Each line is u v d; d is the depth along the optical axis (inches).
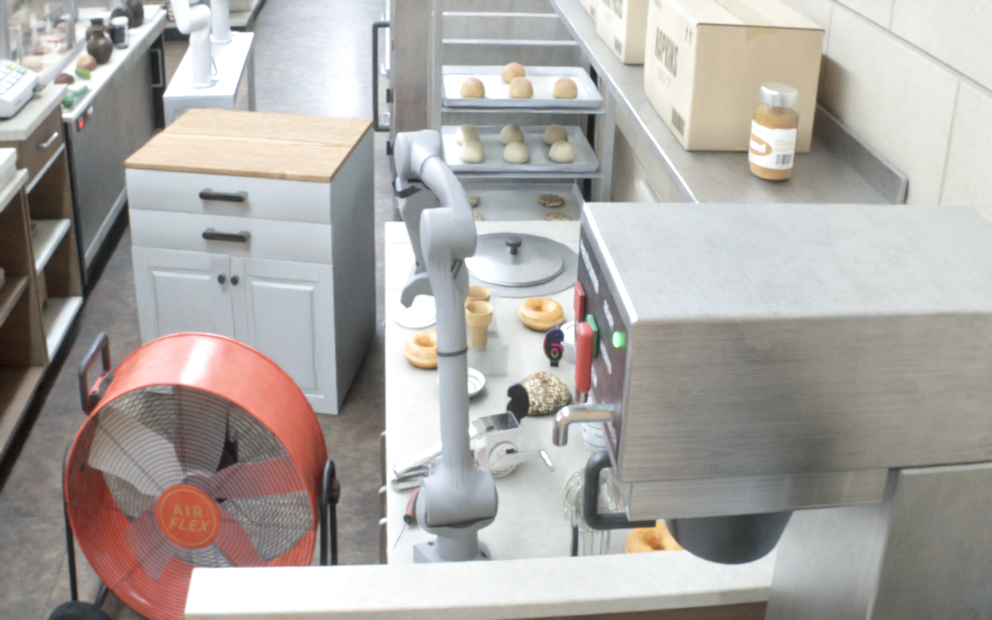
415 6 125.60
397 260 99.93
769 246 37.64
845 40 60.45
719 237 38.12
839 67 61.45
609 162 113.58
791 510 36.22
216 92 174.69
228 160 136.82
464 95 113.13
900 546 37.27
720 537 38.52
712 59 58.08
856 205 41.82
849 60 60.00
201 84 176.95
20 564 114.21
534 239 105.29
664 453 34.33
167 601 103.60
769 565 55.53
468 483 60.09
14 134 131.34
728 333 32.93
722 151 60.38
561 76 123.80
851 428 34.94
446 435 59.69
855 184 56.78
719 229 38.79
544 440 74.67
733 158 59.39
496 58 129.27
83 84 168.28
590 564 55.20
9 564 114.01
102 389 94.89
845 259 36.97
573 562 55.29
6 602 108.61
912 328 33.75
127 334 162.53
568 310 92.44
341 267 142.20
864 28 57.82
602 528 40.55
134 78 207.10
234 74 184.93
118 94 194.34
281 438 93.32
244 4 346.22
